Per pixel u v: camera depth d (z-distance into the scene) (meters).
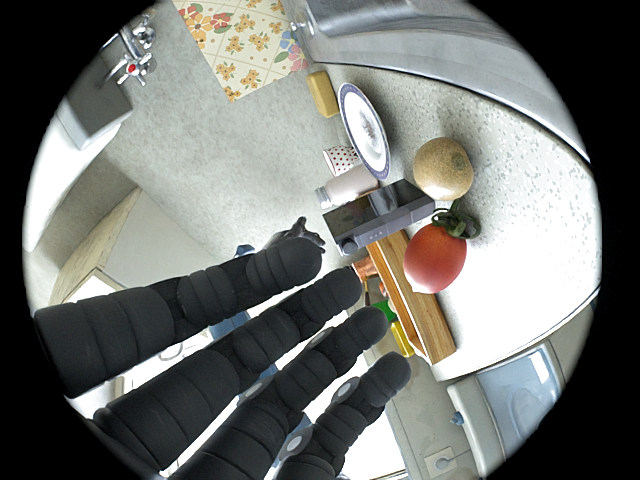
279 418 0.071
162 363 0.532
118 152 0.356
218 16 0.239
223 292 0.066
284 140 0.464
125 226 0.351
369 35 0.152
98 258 0.270
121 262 0.315
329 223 0.254
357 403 0.087
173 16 0.205
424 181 0.144
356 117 0.286
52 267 0.455
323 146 0.498
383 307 0.617
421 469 0.375
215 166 0.462
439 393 0.503
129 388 0.896
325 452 0.071
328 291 0.092
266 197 0.559
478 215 0.150
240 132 0.425
